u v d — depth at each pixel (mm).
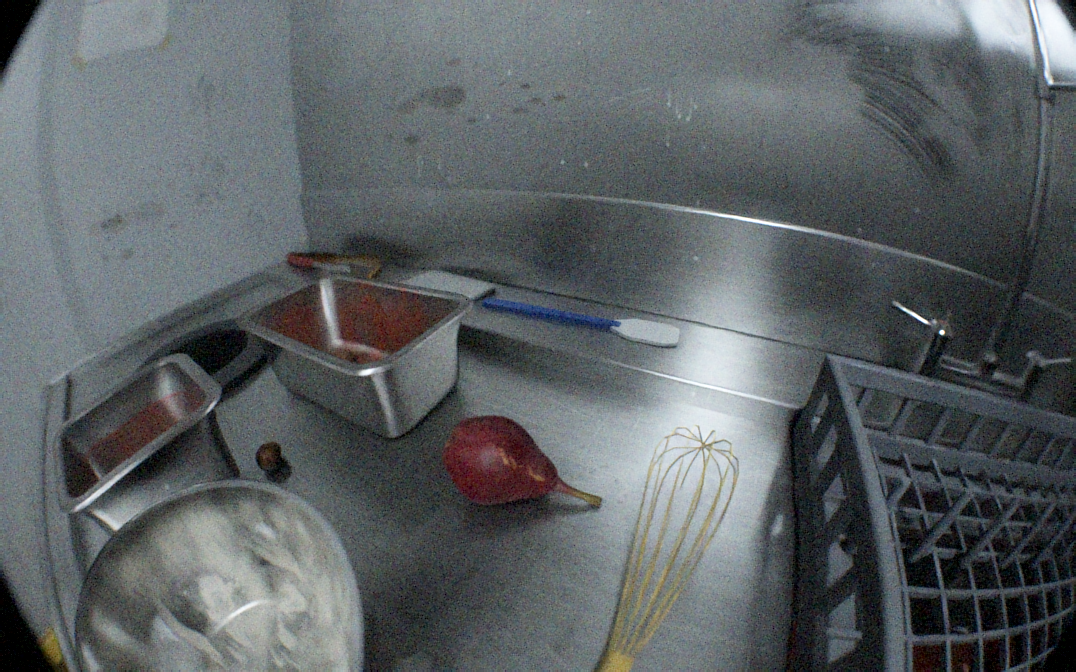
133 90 344
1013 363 261
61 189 269
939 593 134
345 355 413
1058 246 181
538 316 495
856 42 257
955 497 210
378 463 301
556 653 170
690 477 290
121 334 446
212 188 577
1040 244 203
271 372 416
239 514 174
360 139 632
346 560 143
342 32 541
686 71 365
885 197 314
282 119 677
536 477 255
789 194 372
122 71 304
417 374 321
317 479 277
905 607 138
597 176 472
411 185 621
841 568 186
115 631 72
